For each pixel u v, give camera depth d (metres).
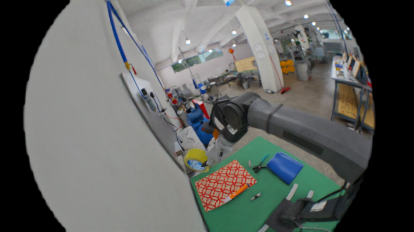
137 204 0.144
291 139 0.094
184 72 7.111
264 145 0.587
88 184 0.072
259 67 2.895
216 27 3.477
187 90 7.038
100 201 0.073
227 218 0.302
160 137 0.538
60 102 0.062
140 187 0.194
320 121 0.065
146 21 1.386
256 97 0.169
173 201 0.283
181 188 0.427
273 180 0.363
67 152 0.060
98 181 0.096
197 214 0.357
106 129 0.187
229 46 7.399
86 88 0.145
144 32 2.192
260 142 0.627
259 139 0.655
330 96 1.155
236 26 4.185
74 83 0.103
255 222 0.231
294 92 2.263
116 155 0.182
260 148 0.584
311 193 0.171
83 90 0.133
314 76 2.368
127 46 0.695
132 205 0.130
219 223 0.291
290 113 0.104
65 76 0.072
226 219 0.299
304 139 0.075
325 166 0.508
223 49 7.354
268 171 0.422
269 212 0.239
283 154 0.447
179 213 0.253
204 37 4.797
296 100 1.918
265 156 0.500
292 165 0.357
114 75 0.322
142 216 0.128
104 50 0.260
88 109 0.142
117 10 0.615
